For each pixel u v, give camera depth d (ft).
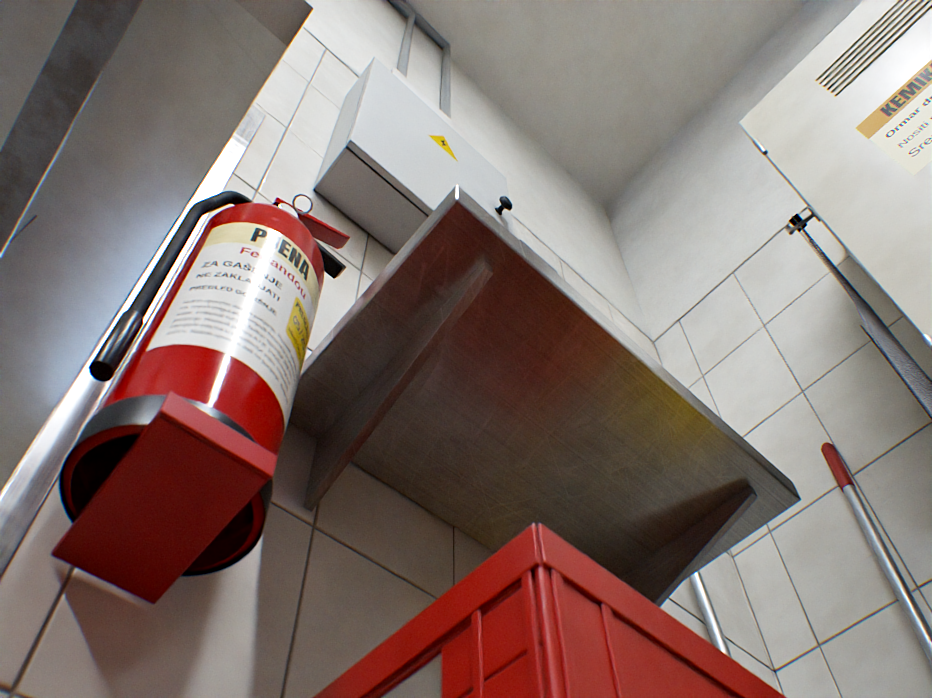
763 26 8.536
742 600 4.914
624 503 3.077
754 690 1.811
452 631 1.580
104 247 9.803
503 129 8.337
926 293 3.370
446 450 2.891
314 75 5.214
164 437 1.657
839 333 5.571
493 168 5.609
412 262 2.442
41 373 10.870
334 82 5.409
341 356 2.637
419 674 2.508
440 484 2.989
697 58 8.708
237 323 2.042
